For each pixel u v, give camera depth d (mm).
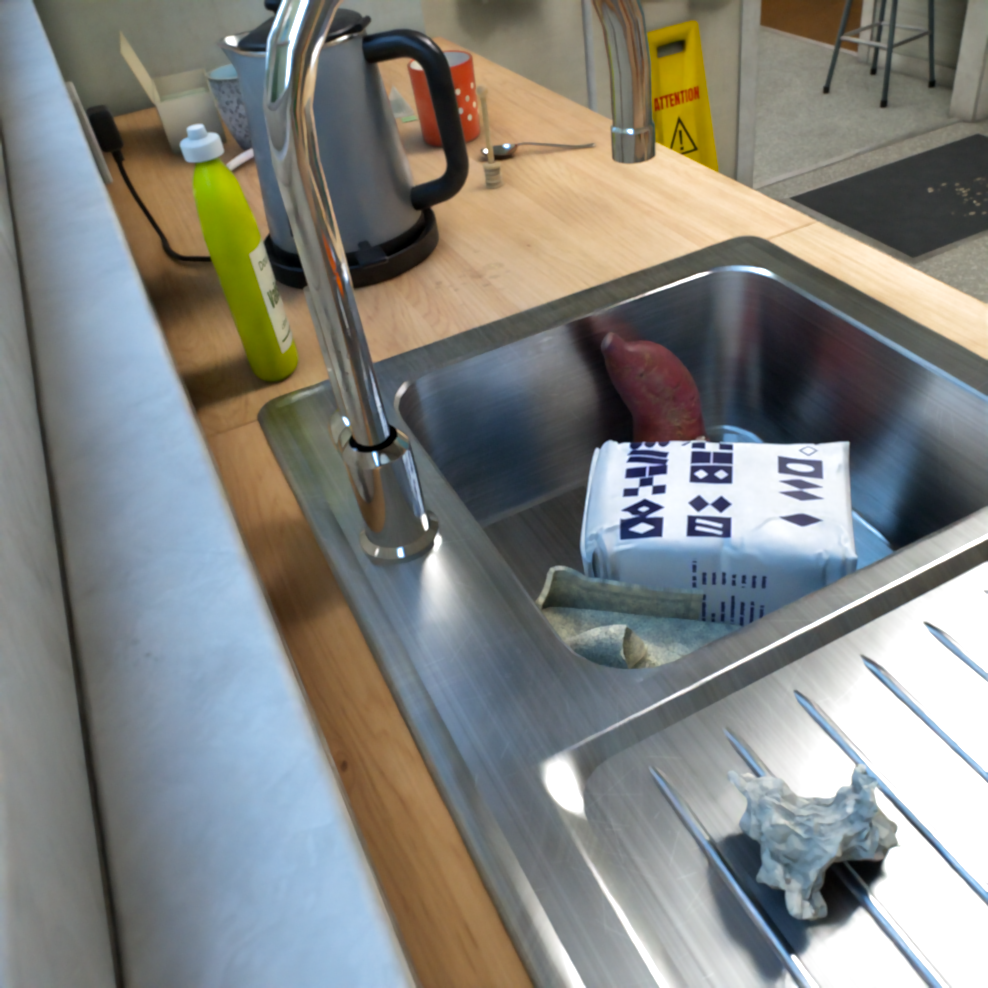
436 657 526
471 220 990
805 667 501
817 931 395
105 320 366
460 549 593
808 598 529
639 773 462
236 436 724
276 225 891
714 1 2653
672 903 411
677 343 870
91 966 156
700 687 491
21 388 305
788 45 4327
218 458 704
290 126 428
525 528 858
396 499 564
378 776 473
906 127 3409
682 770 461
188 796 193
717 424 938
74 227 446
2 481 231
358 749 487
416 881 428
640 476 735
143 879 180
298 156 436
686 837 434
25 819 154
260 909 173
